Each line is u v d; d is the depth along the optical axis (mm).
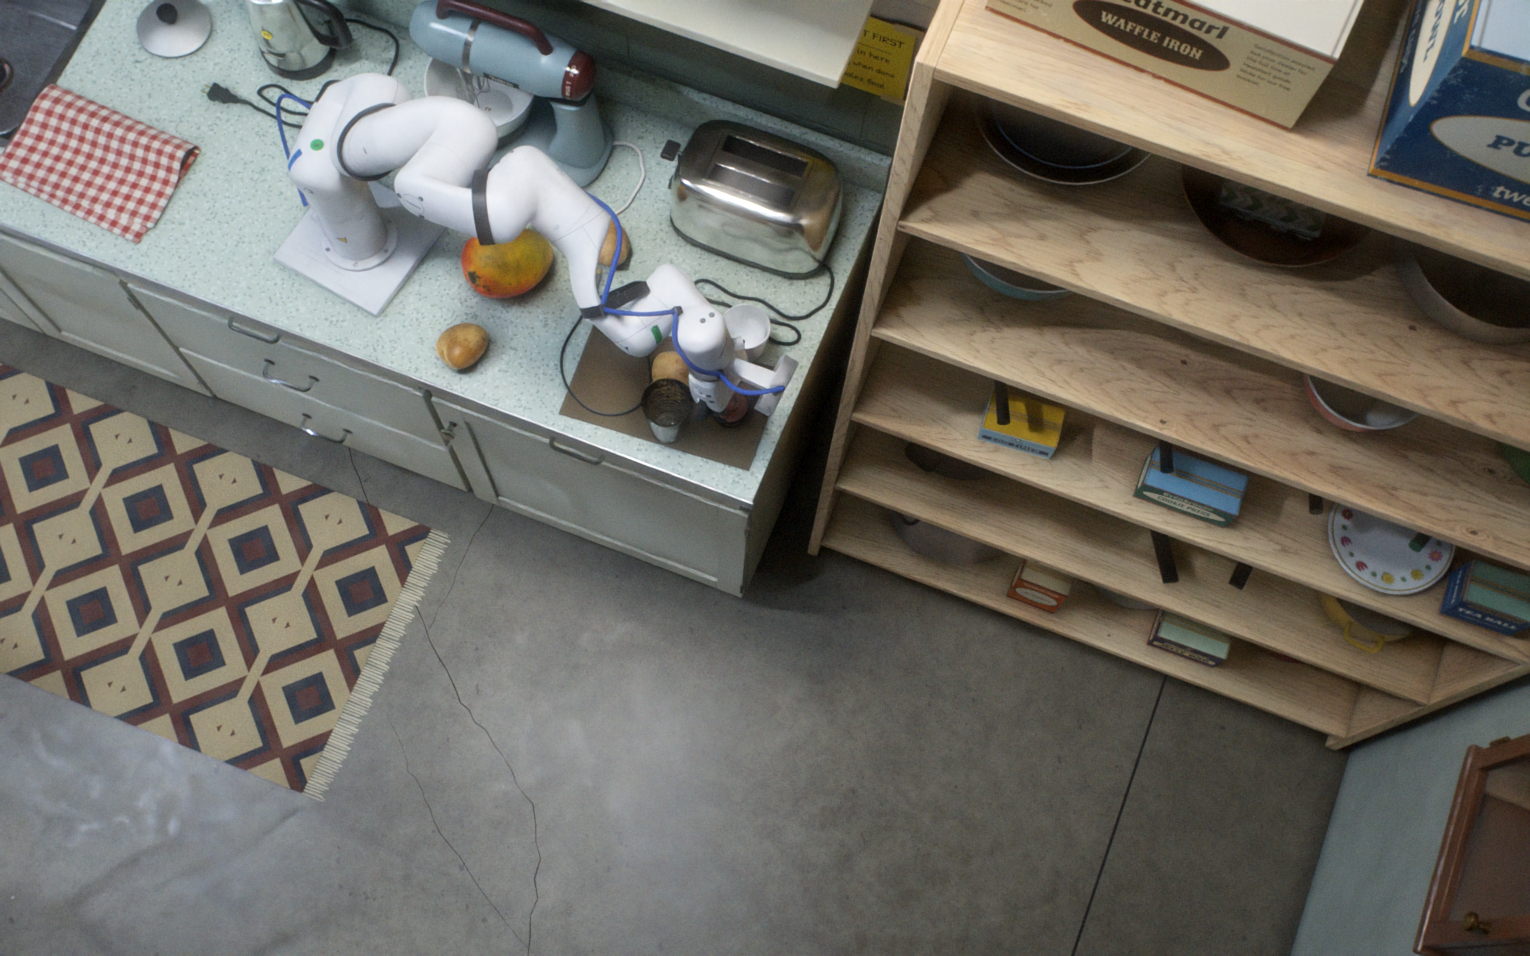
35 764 3385
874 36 2415
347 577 3511
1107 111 1670
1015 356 2331
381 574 3514
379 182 2803
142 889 3312
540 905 3312
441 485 3580
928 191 2030
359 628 3477
